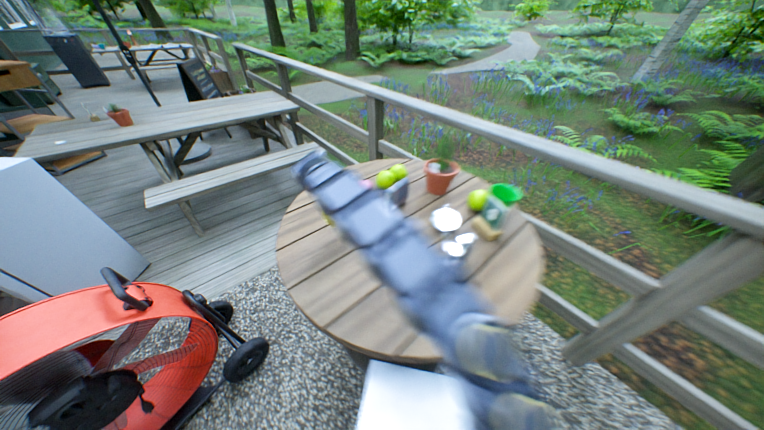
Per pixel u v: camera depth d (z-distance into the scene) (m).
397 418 0.490
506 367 0.178
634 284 0.881
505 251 0.633
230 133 3.413
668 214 2.116
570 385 1.151
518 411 0.169
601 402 1.103
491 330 0.185
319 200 0.268
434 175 0.757
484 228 0.658
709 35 7.397
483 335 0.183
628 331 0.945
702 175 2.243
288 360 1.207
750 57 6.998
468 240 0.514
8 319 0.627
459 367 0.180
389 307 0.505
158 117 1.811
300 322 1.356
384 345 0.446
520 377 0.183
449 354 0.186
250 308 1.413
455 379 0.199
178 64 2.644
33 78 2.221
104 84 5.236
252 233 1.889
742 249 0.633
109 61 7.696
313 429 1.009
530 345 1.288
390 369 0.557
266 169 1.809
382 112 1.646
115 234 1.415
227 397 1.086
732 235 0.674
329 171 0.298
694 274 0.726
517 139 0.959
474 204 0.728
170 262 1.656
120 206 2.108
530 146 0.918
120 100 4.503
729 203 0.649
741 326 0.730
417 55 8.006
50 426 0.616
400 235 0.220
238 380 1.082
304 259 0.598
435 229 0.692
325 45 10.626
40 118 2.448
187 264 1.646
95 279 1.320
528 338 1.316
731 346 0.750
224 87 4.792
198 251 1.737
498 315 0.496
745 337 0.717
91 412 0.684
